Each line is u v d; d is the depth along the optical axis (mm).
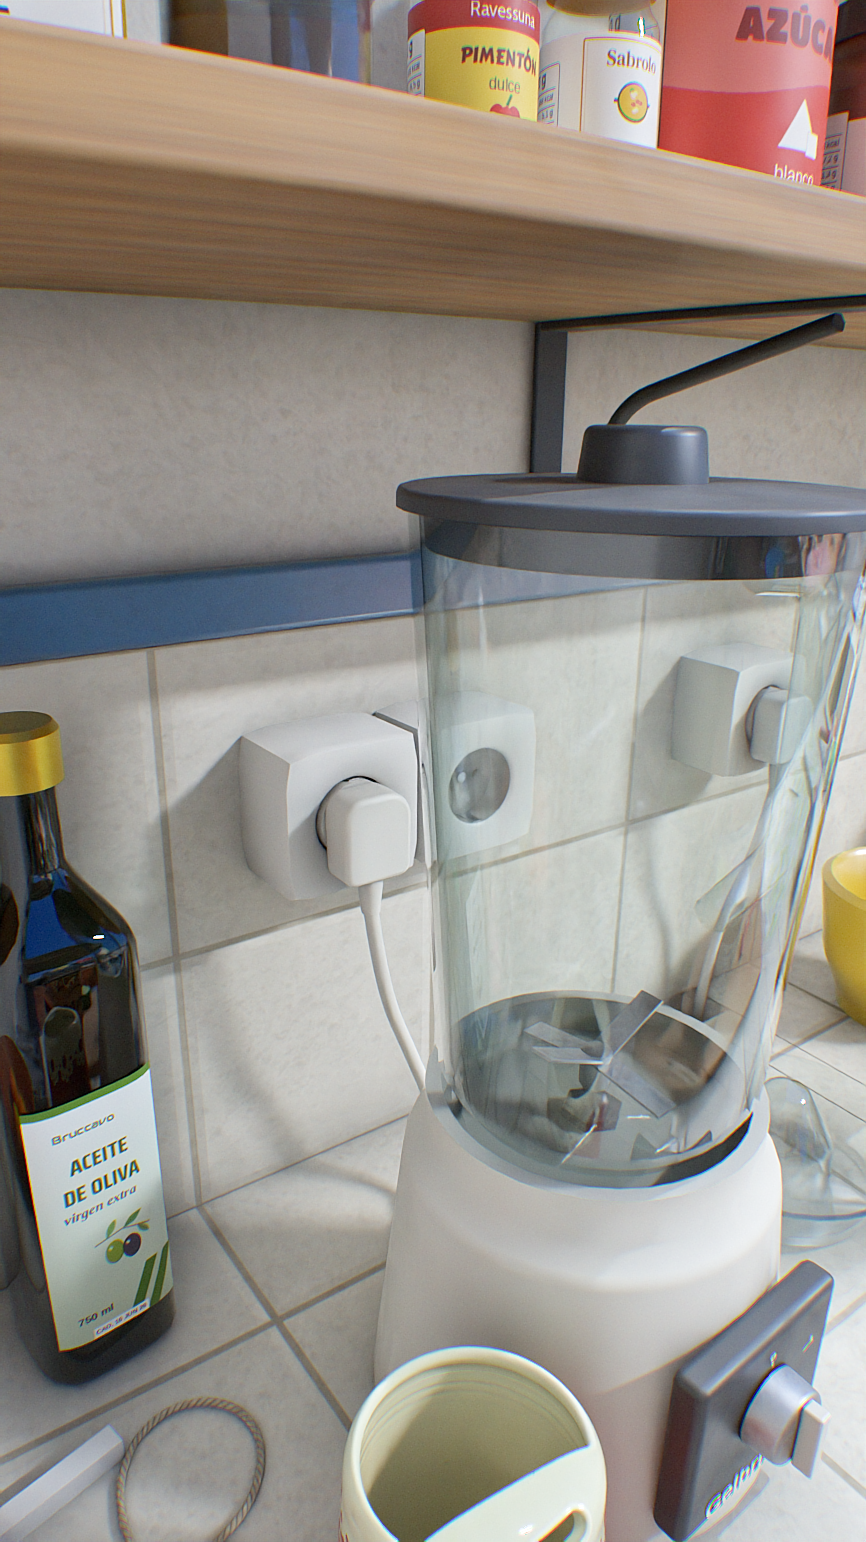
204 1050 506
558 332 513
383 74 428
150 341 406
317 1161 567
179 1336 456
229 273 332
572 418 541
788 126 394
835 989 741
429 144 217
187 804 462
